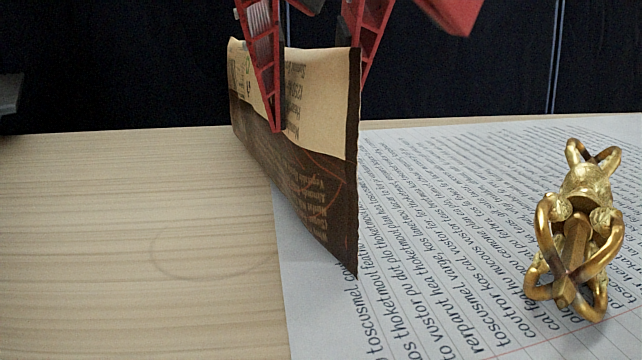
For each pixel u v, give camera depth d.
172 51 0.703
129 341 0.089
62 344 0.086
